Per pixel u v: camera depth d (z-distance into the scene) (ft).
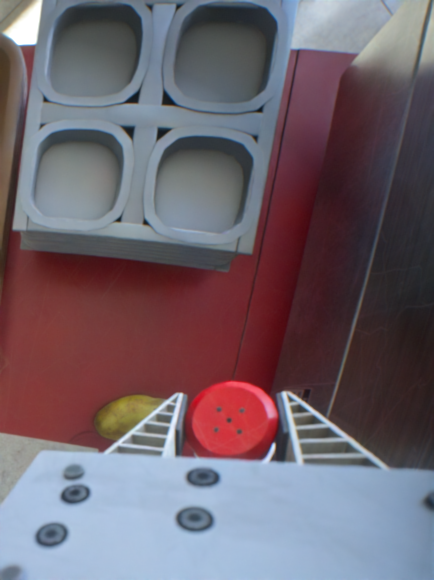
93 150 0.930
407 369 0.606
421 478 0.195
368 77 0.741
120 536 0.243
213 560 0.203
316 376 0.890
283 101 0.974
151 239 0.926
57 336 1.339
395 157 0.661
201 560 0.205
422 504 0.181
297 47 2.731
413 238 0.609
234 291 1.161
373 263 0.713
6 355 1.398
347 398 0.764
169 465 0.289
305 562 0.180
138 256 1.067
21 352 1.383
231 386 0.423
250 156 0.818
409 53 0.619
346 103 0.822
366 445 0.689
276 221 1.073
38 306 1.326
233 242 0.881
